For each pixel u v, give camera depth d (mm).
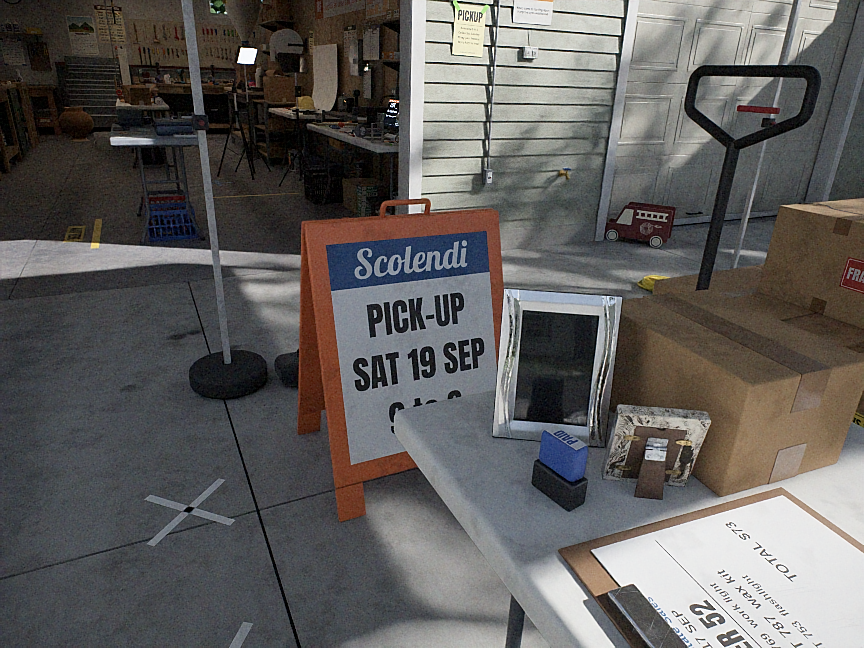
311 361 1878
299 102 6790
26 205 5229
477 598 1446
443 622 1379
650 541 607
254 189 6299
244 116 11557
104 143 8687
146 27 10749
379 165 6069
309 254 1559
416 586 1474
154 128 4264
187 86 10855
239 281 3549
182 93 10861
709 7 4615
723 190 1560
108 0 10387
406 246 1674
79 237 4323
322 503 1746
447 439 775
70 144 9258
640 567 574
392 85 5488
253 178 6843
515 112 4021
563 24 3938
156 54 10966
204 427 2094
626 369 811
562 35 3969
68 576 1466
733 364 669
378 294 1651
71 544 1564
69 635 1315
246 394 2299
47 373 2418
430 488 1827
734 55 4905
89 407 2190
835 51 5419
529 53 3875
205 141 2020
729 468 667
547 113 4134
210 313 3070
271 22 8480
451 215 1726
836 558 594
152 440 2011
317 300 1579
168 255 3989
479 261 1781
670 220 4503
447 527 1671
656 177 5018
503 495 674
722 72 1516
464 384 1798
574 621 520
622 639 505
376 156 6109
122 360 2548
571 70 4099
